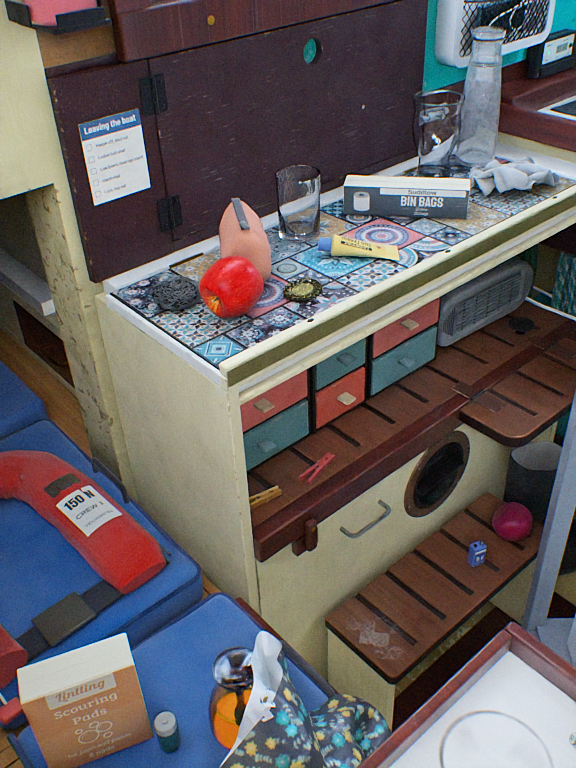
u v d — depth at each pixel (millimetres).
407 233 1199
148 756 899
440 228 1209
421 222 1229
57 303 1201
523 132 1465
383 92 1320
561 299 1612
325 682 933
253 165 1200
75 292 1120
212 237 1214
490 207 1265
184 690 967
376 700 1308
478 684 624
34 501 1188
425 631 1283
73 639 1035
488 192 1287
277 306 1035
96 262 1088
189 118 1086
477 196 1302
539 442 1524
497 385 1358
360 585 1387
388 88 1324
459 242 1169
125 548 1083
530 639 631
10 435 1401
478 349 1453
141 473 1298
